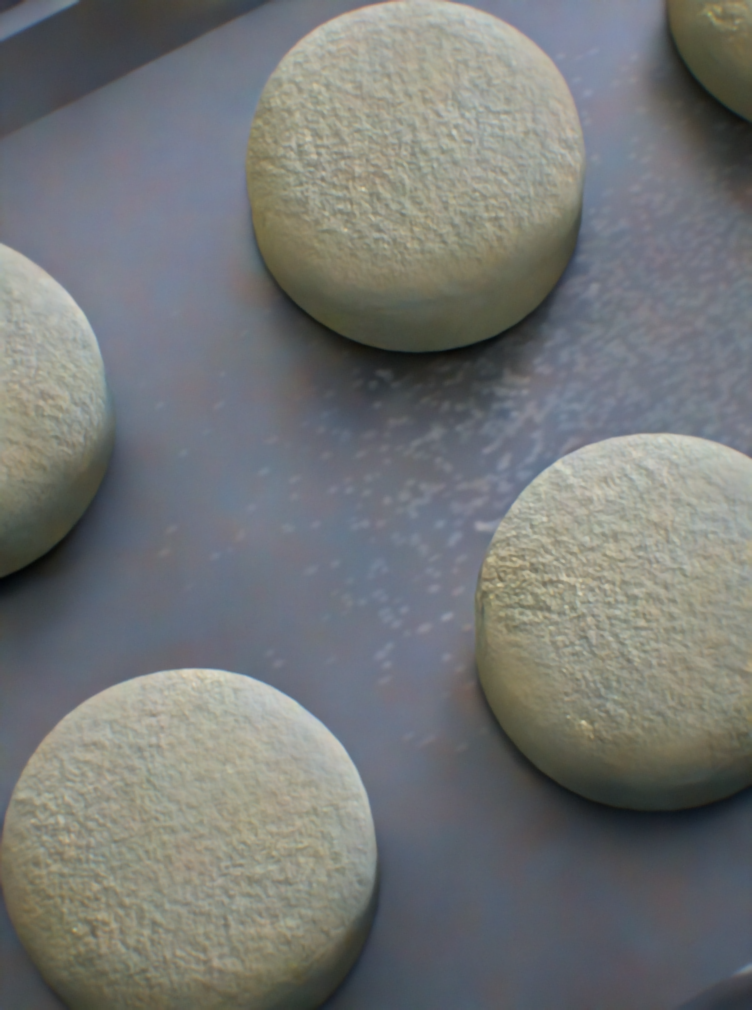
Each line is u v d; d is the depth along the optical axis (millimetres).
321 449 515
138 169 537
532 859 487
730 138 535
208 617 504
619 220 529
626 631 471
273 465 514
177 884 458
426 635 502
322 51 513
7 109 540
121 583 507
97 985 455
